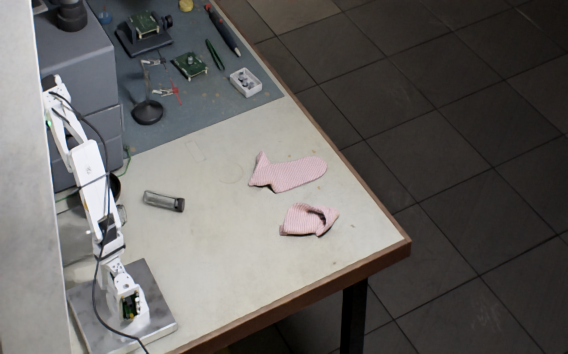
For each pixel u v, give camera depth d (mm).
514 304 3040
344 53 4012
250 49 2517
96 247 1824
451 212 3337
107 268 1847
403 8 4243
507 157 3533
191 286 1941
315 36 4103
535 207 3346
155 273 1967
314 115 3726
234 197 2122
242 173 2177
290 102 2356
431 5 4256
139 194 2134
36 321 1600
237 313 1889
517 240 3236
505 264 3161
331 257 1990
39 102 1434
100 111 2099
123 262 1990
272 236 2035
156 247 2019
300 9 4253
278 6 4273
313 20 4190
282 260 1986
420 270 3149
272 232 2044
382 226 2050
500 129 3646
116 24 2607
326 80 3884
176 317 1884
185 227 2059
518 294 3069
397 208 3355
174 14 2636
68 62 2012
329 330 2981
